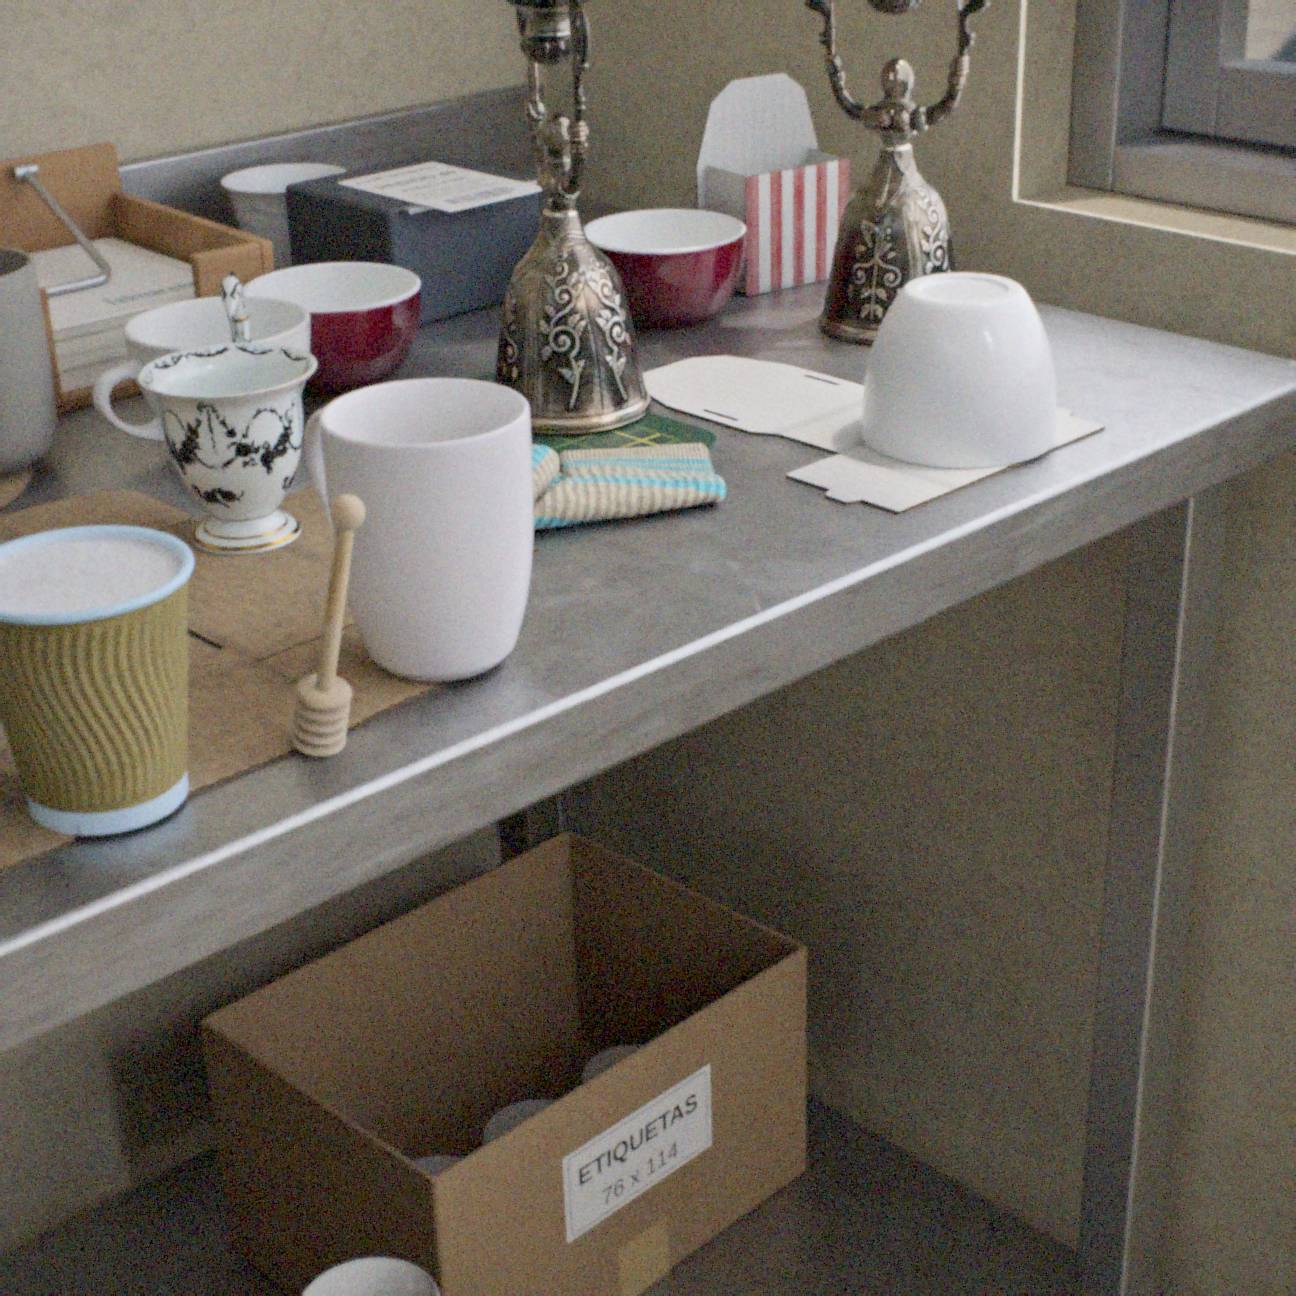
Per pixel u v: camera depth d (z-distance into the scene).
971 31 1.330
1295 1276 1.455
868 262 1.233
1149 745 1.274
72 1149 1.622
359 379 1.174
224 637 0.892
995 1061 1.609
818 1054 1.766
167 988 1.641
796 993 1.527
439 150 1.542
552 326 1.091
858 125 1.421
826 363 1.215
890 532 0.982
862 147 1.424
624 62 1.566
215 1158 1.637
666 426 1.116
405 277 1.211
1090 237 1.312
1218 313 1.262
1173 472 1.097
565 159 1.082
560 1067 1.722
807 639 0.927
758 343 1.254
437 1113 1.659
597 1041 1.742
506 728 0.817
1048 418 1.062
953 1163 1.682
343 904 1.743
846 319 1.249
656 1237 1.486
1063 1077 1.561
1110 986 1.359
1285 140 1.312
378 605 0.823
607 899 1.669
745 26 1.468
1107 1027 1.372
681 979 1.634
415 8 1.534
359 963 1.551
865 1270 1.505
